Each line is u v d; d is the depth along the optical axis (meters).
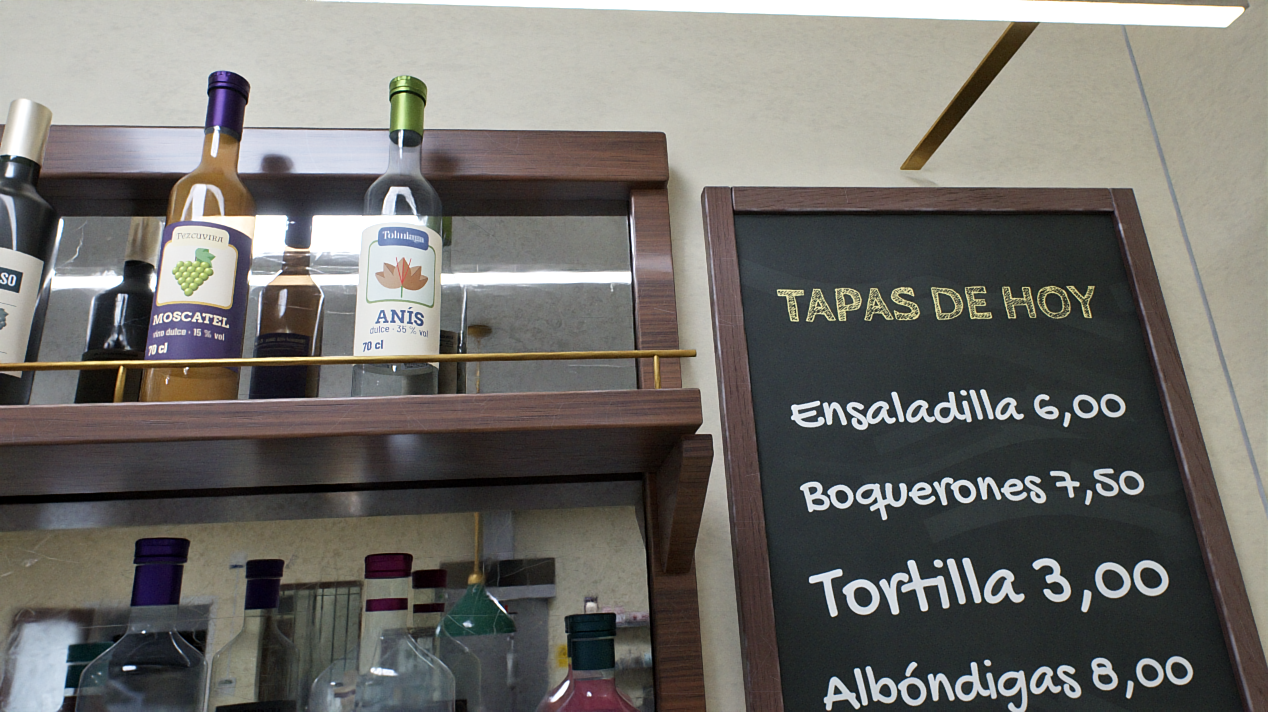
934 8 0.638
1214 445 0.843
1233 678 0.748
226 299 0.638
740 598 0.719
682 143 0.895
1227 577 0.769
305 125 0.855
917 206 0.867
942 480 0.781
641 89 0.913
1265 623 0.787
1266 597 0.796
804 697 0.704
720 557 0.754
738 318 0.804
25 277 0.635
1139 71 0.991
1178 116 0.931
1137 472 0.805
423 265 0.661
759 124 0.914
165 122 0.839
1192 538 0.788
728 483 0.757
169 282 0.626
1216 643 0.757
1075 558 0.770
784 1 0.621
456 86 0.889
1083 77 0.984
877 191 0.868
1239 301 0.854
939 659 0.726
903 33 0.978
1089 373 0.835
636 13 0.946
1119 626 0.753
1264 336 0.825
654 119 0.902
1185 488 0.802
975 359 0.826
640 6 0.618
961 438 0.797
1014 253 0.872
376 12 0.910
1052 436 0.808
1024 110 0.959
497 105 0.887
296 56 0.880
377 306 0.638
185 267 0.629
